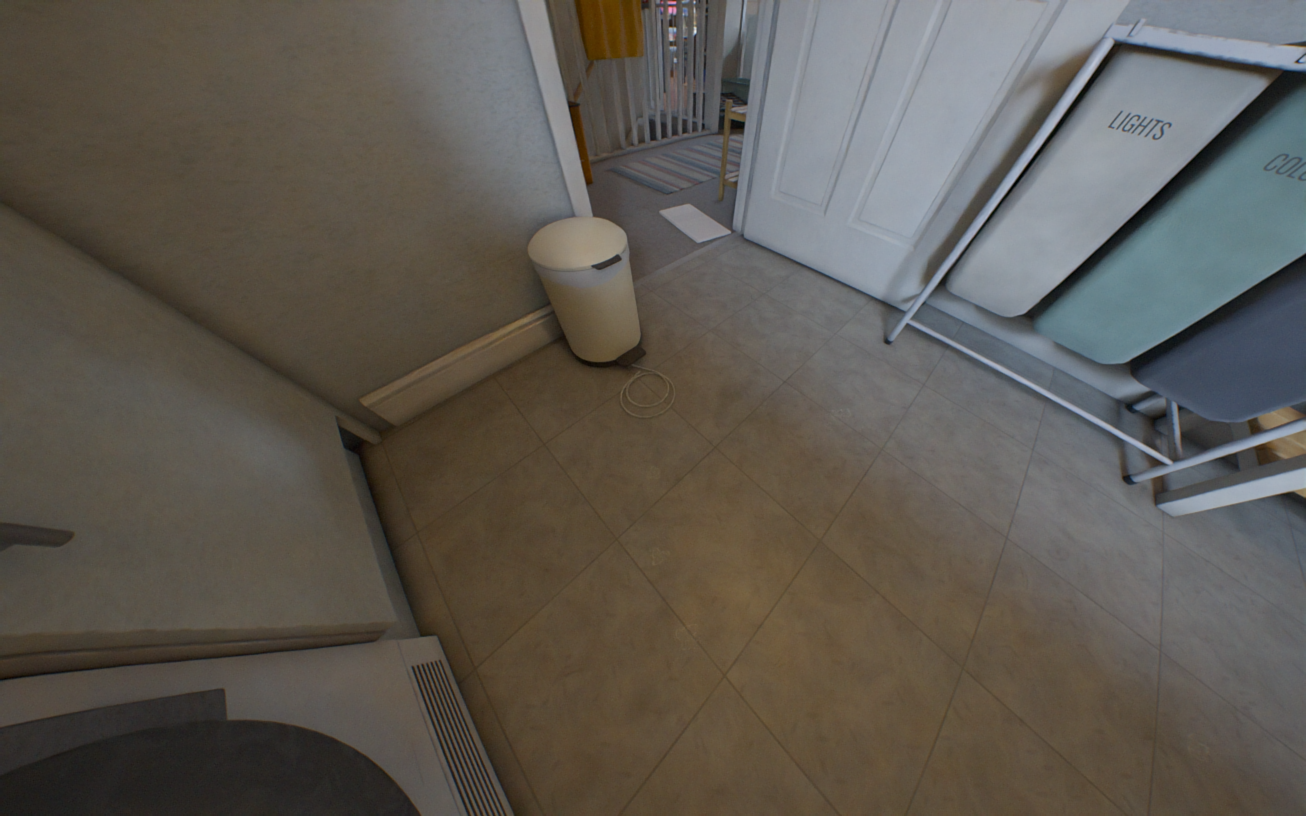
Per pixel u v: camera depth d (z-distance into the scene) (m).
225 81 0.363
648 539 0.663
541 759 0.460
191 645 0.244
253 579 0.309
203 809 0.172
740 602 0.596
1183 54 0.402
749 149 1.224
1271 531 0.671
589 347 0.885
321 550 0.411
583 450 0.788
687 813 0.429
